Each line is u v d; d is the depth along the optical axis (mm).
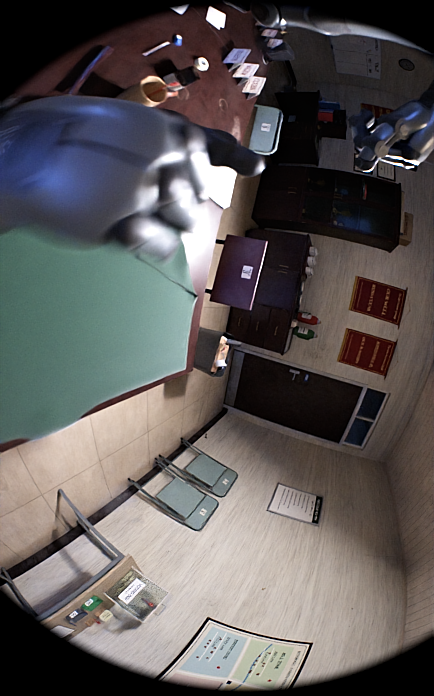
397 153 103
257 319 2636
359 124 104
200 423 2913
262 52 343
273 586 919
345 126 1742
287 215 2350
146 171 51
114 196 50
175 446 2385
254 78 441
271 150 890
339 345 2749
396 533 1327
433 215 1859
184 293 719
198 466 2117
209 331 1739
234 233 2324
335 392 2859
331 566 1087
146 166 50
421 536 974
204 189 100
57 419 349
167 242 96
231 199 2010
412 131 74
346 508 1813
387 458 2630
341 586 849
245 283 1132
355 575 937
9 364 230
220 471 2157
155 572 873
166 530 1314
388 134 86
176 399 2186
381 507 1766
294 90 1850
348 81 1455
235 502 1826
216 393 3178
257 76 467
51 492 802
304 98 1692
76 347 386
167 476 1962
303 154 2164
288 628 498
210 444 2689
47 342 312
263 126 818
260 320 2624
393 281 2327
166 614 524
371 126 114
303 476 2345
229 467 2336
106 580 450
